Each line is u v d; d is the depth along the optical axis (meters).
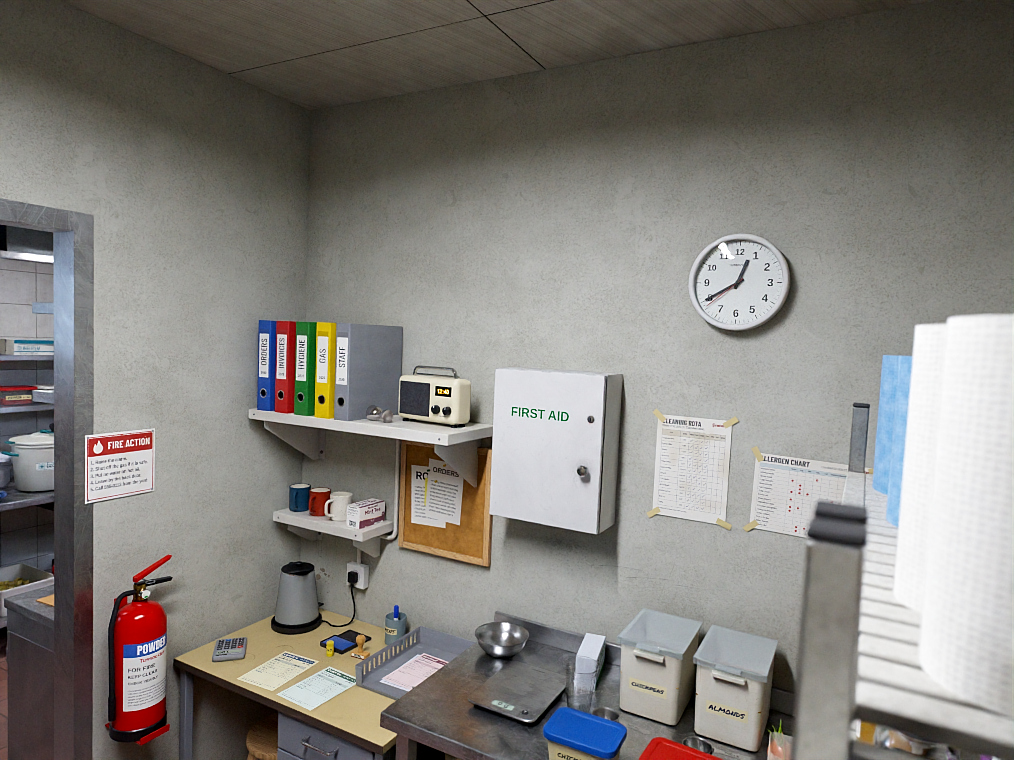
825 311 1.719
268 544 2.522
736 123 1.806
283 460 2.558
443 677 1.897
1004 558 0.372
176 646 2.209
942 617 0.406
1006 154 1.527
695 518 1.898
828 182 1.704
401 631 2.328
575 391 1.901
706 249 1.811
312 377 2.237
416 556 2.389
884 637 0.474
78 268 1.853
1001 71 1.525
